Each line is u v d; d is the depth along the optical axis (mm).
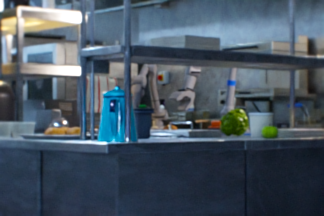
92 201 3165
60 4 9161
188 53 3232
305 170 3611
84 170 3208
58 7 9204
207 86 7562
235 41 7284
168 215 3137
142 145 3065
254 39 7105
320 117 6084
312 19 6610
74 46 7738
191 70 4718
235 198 3349
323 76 6521
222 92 6669
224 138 3615
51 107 4952
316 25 6578
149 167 3084
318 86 6559
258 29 7069
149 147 3085
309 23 6633
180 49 3207
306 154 3616
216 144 3289
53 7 5010
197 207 3225
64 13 4742
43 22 4825
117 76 8035
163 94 8049
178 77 7877
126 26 3066
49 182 3405
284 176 3530
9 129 4251
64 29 9421
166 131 3827
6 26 5022
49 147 3266
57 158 3359
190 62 3456
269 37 6969
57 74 4721
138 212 3050
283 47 6282
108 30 8759
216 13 7473
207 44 3388
